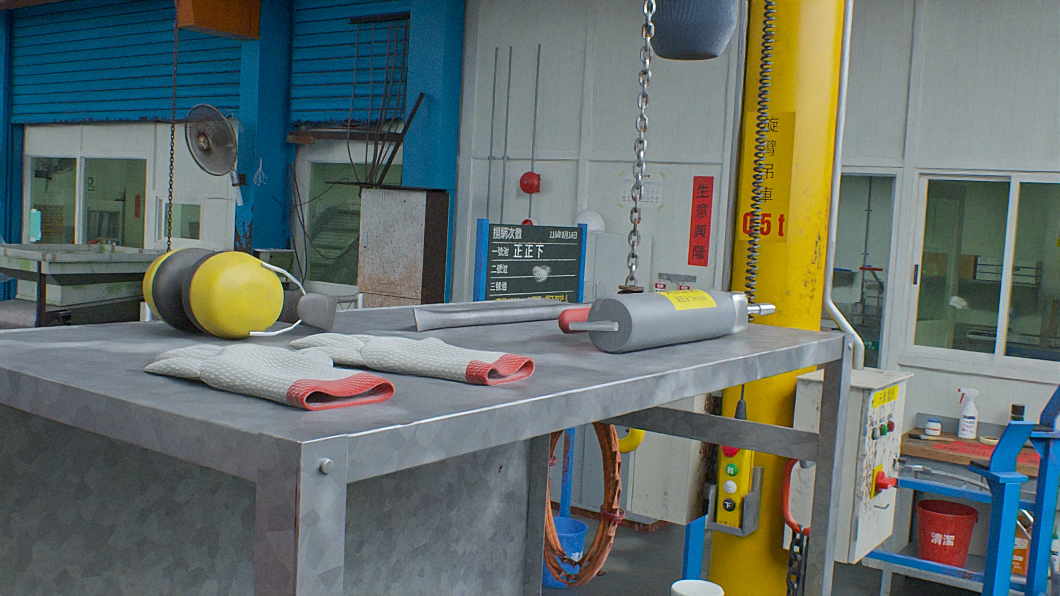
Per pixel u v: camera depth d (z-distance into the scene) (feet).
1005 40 16.929
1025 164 16.767
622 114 21.206
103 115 30.818
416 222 22.228
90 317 25.178
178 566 3.606
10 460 3.059
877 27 18.149
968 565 16.768
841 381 4.319
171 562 3.580
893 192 18.364
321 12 25.298
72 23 31.685
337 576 1.930
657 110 20.739
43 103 32.820
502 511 5.220
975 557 17.212
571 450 17.654
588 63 21.548
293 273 26.945
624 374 2.894
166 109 29.059
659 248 20.825
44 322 24.033
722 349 3.607
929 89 17.676
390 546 4.536
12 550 3.088
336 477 1.904
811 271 7.874
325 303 3.340
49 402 2.328
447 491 4.834
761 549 8.003
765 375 3.634
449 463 4.827
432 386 2.519
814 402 7.535
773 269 7.837
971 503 17.506
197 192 29.150
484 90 23.229
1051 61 16.534
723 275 8.198
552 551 5.491
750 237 7.917
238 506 3.808
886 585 16.632
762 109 7.610
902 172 17.941
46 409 2.337
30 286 25.622
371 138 24.419
